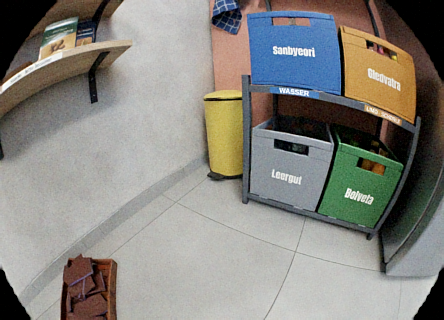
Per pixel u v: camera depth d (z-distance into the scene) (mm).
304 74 359
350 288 292
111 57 308
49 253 279
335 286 325
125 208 653
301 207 584
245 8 562
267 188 638
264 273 437
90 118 419
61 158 347
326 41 256
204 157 1104
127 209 664
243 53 771
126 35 379
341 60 296
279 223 623
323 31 239
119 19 298
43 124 242
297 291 355
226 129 786
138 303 328
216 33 763
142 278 416
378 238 413
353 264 369
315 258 446
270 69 409
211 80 948
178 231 618
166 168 844
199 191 854
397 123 224
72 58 165
